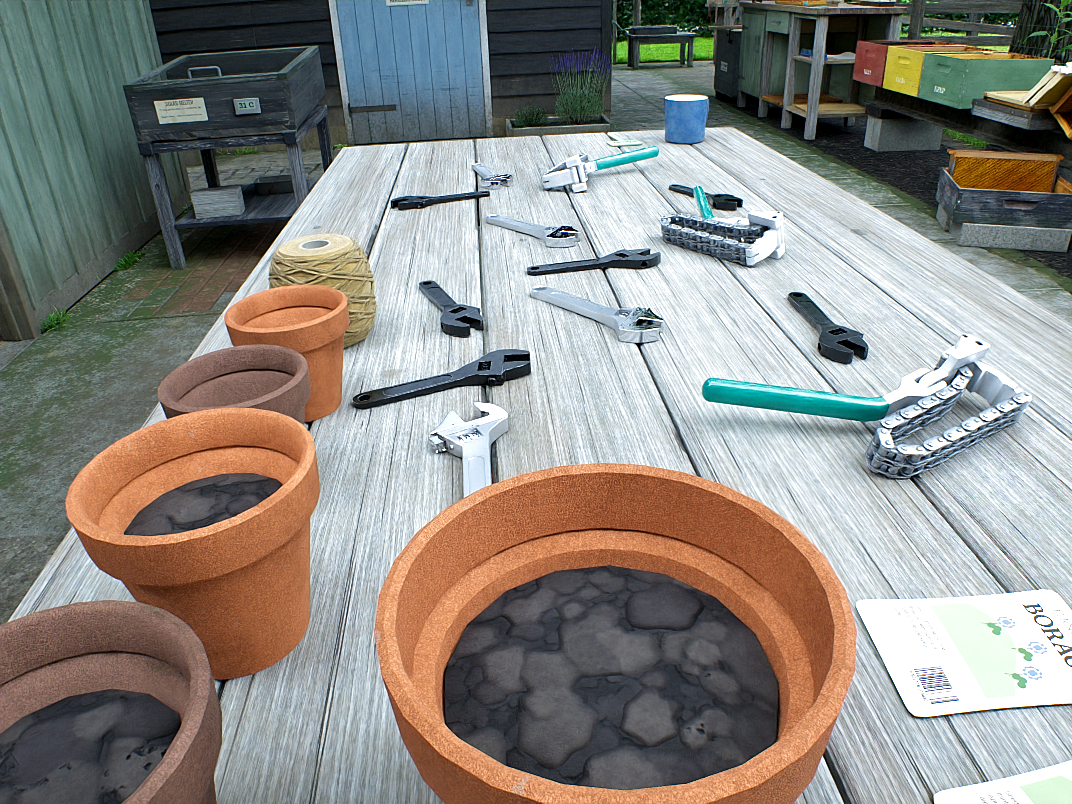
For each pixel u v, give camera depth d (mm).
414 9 5332
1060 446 513
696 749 217
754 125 5888
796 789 191
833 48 5974
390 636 215
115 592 422
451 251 928
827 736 190
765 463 510
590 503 289
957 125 4187
